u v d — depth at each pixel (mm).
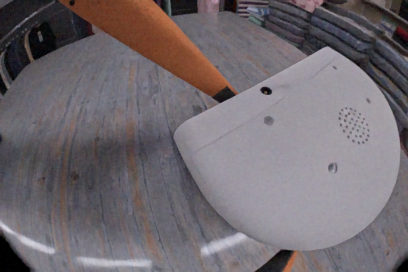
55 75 315
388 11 884
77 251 56
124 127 206
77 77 303
